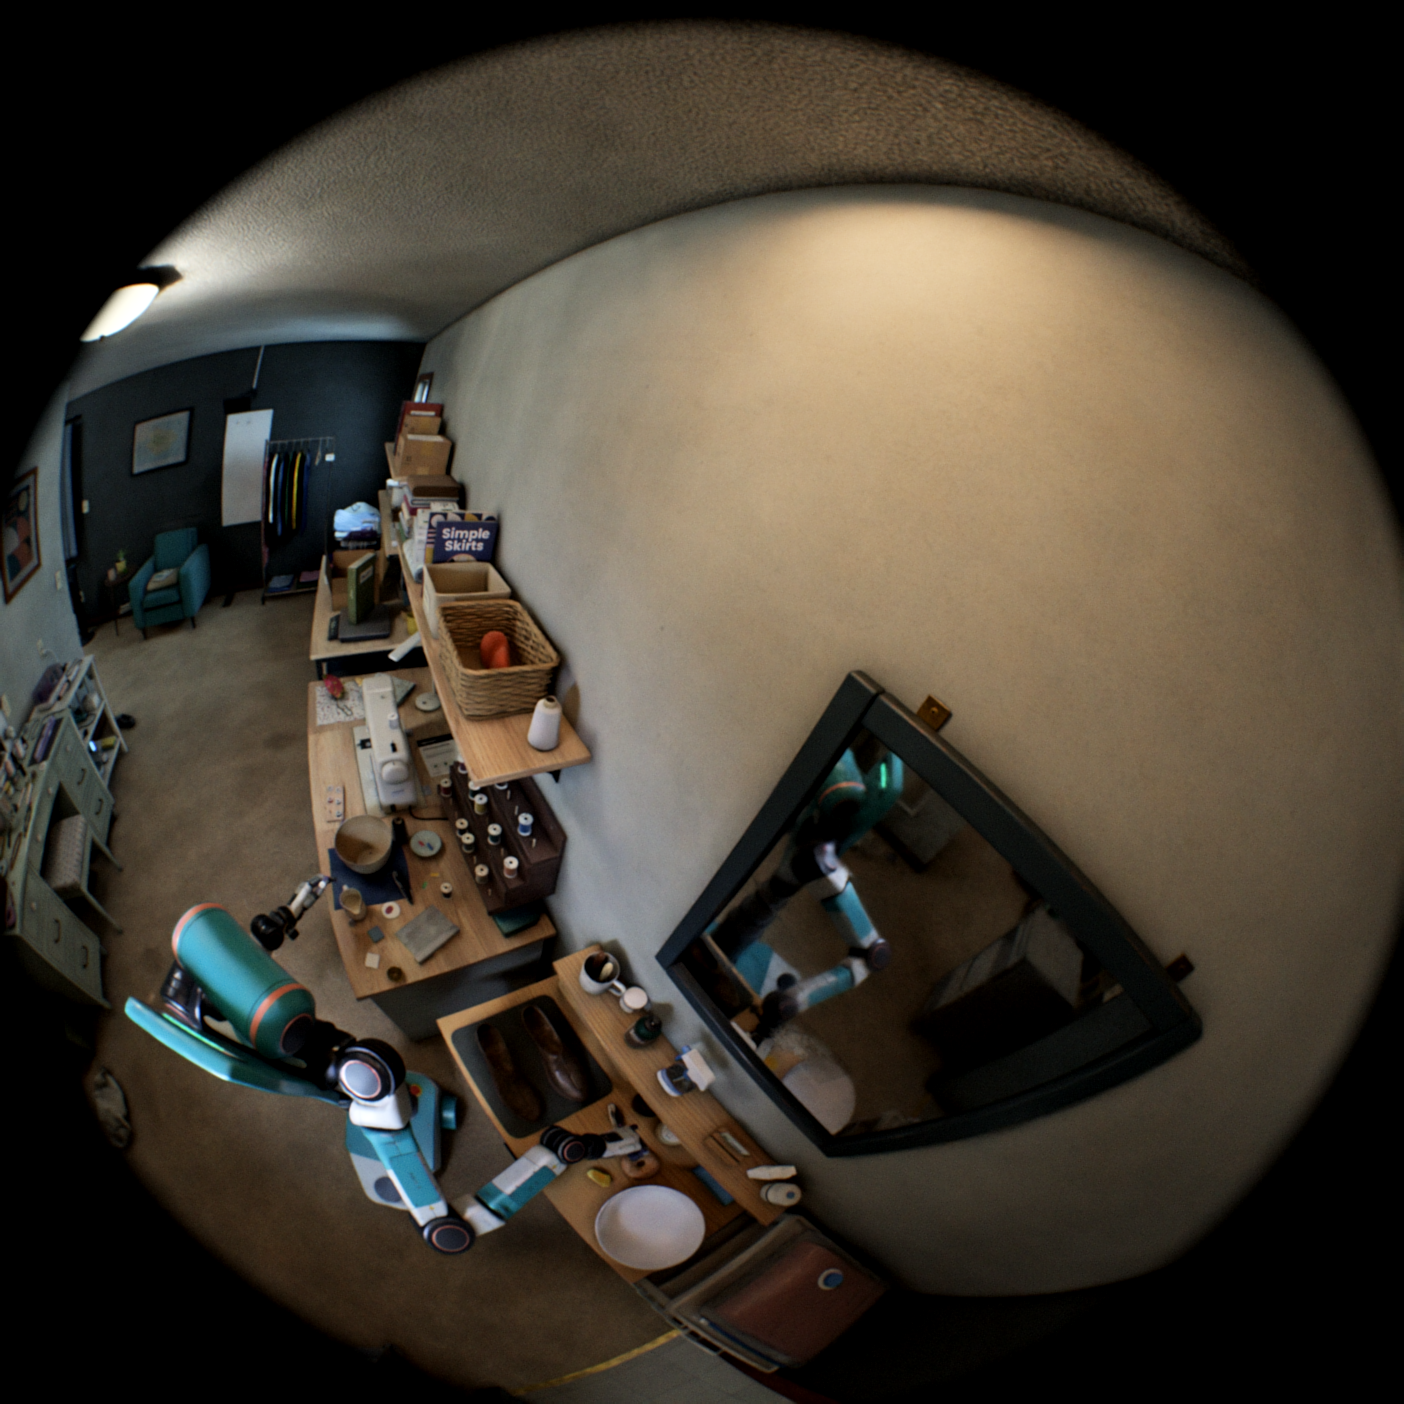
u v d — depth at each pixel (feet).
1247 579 0.430
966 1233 0.947
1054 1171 0.731
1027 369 0.695
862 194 0.699
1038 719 0.936
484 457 3.591
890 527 1.141
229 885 3.961
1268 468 0.270
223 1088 1.830
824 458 1.236
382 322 4.641
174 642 6.157
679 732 1.992
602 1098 2.683
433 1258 1.599
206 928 0.968
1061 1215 0.596
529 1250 2.215
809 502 1.316
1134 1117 0.563
